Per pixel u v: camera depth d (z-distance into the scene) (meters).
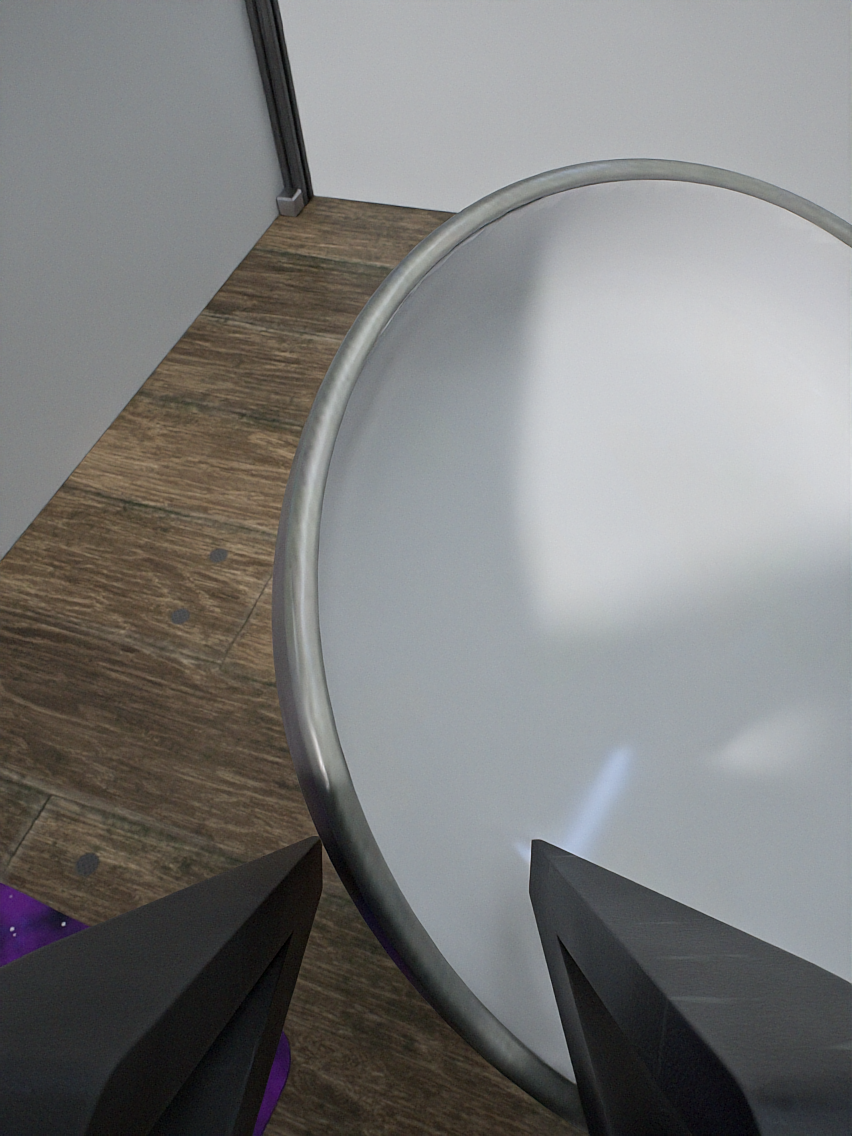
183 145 0.651
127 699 0.497
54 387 0.579
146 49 0.590
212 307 0.725
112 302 0.615
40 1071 0.065
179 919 0.097
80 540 0.575
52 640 0.527
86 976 0.081
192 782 0.462
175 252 0.671
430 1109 0.363
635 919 0.100
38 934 0.417
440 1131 0.358
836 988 0.081
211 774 0.464
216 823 0.447
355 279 0.734
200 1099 0.101
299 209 0.802
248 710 0.486
